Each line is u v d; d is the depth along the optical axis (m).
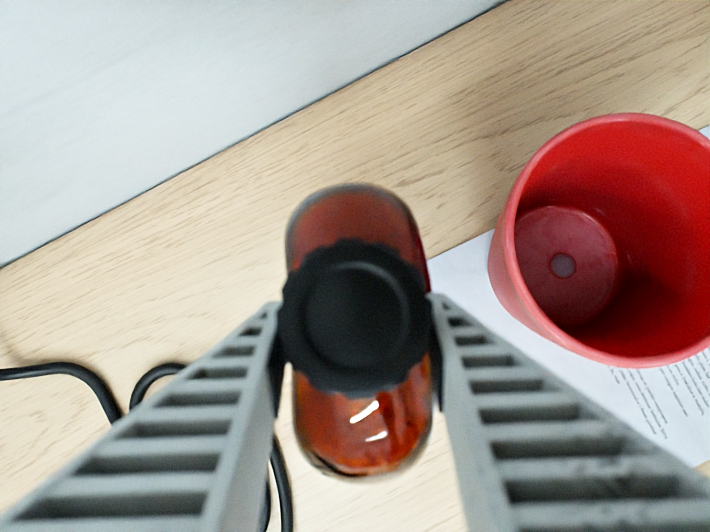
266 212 0.328
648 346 0.231
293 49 0.277
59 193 0.289
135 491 0.076
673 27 0.339
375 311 0.104
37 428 0.312
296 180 0.330
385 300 0.105
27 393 0.315
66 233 0.335
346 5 0.266
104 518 0.078
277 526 0.301
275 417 0.110
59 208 0.304
